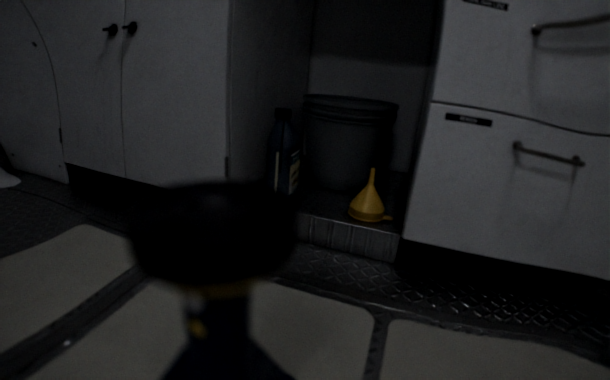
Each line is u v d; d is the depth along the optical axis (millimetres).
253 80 808
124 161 858
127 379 385
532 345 505
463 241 650
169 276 171
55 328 447
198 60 700
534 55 505
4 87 924
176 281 172
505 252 630
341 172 922
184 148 781
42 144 964
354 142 883
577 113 509
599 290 685
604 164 520
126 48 746
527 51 507
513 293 664
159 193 233
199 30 677
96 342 432
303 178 1025
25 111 938
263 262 185
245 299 230
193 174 797
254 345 305
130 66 758
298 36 1032
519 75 526
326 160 922
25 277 543
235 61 713
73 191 933
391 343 516
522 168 574
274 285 629
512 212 603
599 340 540
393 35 1070
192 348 236
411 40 1059
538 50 500
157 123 783
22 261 584
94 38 768
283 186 771
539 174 566
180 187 247
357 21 1089
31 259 591
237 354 240
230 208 229
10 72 896
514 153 571
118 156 856
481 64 543
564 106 513
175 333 489
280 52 927
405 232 681
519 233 610
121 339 451
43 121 929
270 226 198
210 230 192
